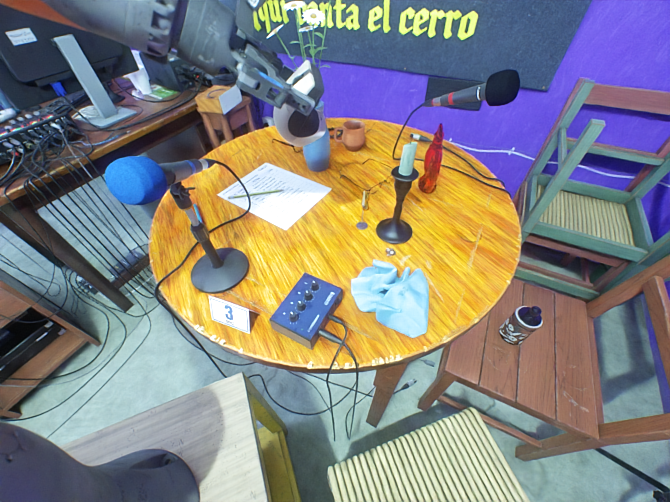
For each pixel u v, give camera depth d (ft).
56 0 0.815
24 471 0.761
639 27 3.169
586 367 2.575
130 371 4.085
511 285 3.182
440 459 2.153
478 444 2.213
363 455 2.185
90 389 3.933
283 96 1.134
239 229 2.469
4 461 0.733
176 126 4.402
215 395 1.921
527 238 3.896
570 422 2.293
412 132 3.585
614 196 3.942
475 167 3.029
